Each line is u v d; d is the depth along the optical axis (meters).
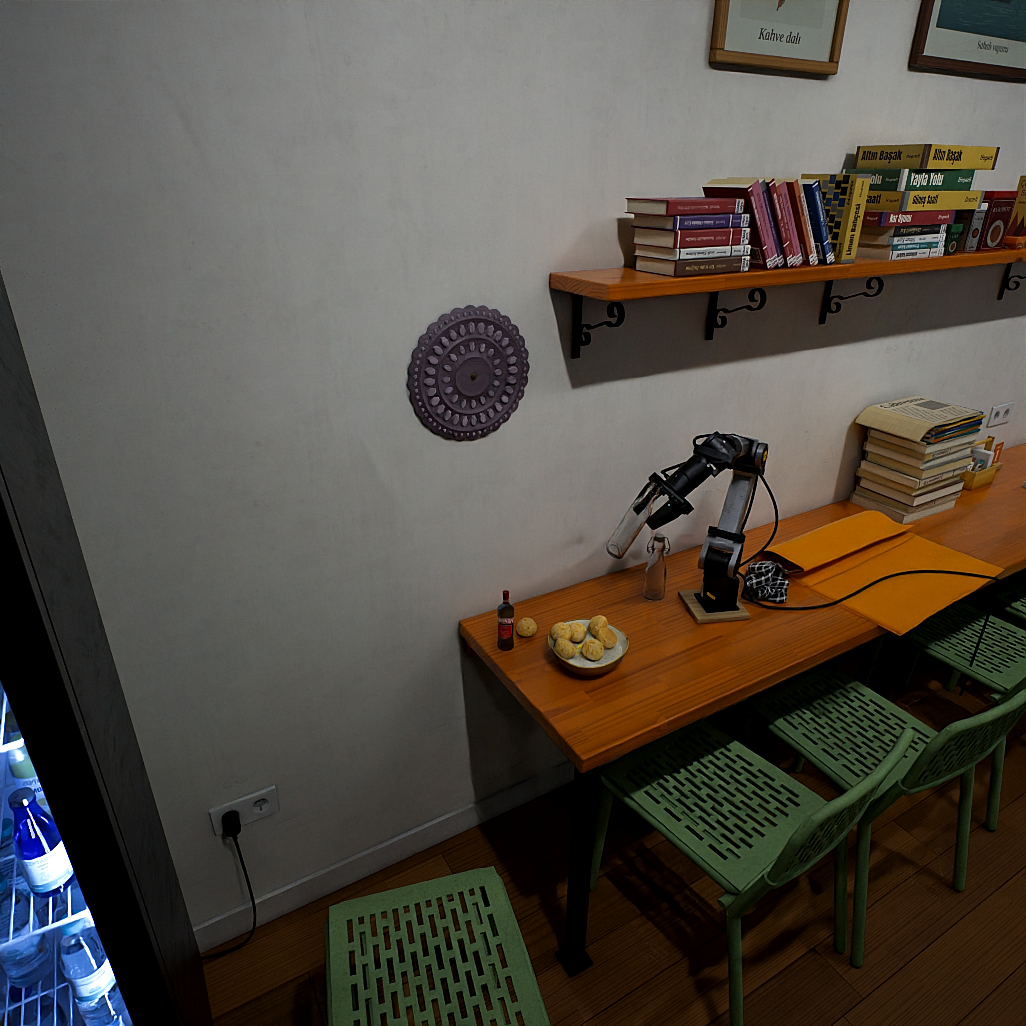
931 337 2.388
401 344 1.453
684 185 1.655
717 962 1.765
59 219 1.096
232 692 1.560
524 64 1.364
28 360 1.144
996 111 2.117
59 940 1.470
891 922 1.860
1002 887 1.952
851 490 2.493
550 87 1.407
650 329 1.766
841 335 2.146
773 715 1.926
